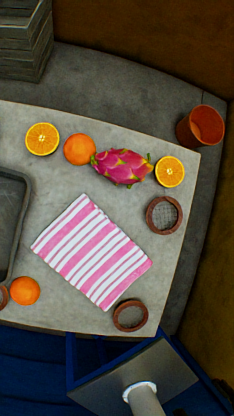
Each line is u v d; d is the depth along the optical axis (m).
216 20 0.737
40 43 0.888
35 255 0.448
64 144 0.430
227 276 1.201
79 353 1.203
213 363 1.061
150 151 0.486
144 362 0.578
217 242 1.375
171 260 0.523
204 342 1.210
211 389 0.927
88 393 0.547
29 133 0.394
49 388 0.832
